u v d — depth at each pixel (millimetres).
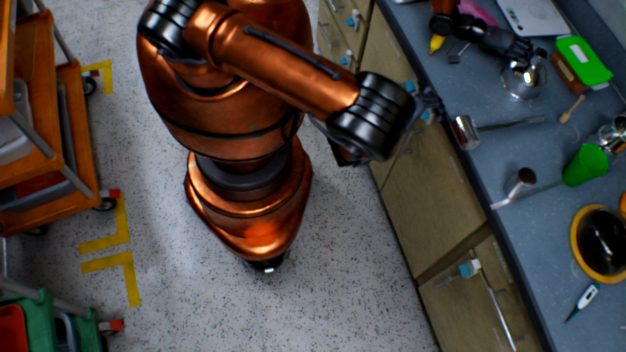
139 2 2379
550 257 897
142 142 1971
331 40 1887
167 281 1700
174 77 783
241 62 557
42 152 1242
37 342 1058
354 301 1721
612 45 1109
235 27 554
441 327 1469
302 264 1775
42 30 1559
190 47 588
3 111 1012
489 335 1129
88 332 1397
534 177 903
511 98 1084
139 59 830
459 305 1285
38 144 1201
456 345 1371
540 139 1034
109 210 1812
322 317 1684
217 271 1736
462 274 1139
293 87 543
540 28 1195
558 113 1077
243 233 1501
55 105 1411
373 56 1467
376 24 1365
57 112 1413
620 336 821
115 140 1966
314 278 1752
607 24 1127
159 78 806
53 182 1629
